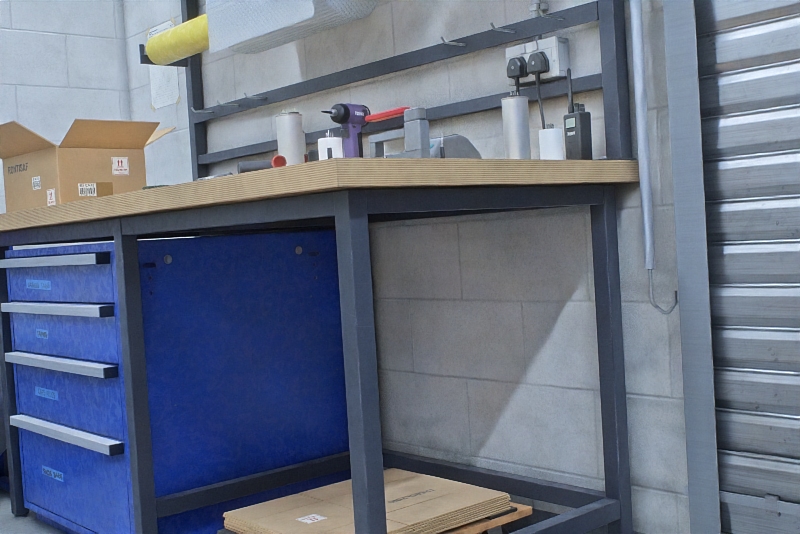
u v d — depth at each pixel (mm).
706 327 1830
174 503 2274
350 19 2429
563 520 1913
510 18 2261
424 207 1673
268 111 3040
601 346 2039
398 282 2626
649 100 1992
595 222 2028
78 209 2240
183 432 2368
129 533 2304
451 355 2489
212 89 3285
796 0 1700
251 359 2500
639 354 2053
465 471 2379
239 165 1913
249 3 2535
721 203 1832
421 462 2500
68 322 2494
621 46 2004
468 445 2464
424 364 2570
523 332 2297
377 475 1592
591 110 2104
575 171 1881
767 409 1780
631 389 2075
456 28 2396
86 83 3641
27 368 2740
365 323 1580
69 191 2562
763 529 1791
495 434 2390
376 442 1592
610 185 2021
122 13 3740
